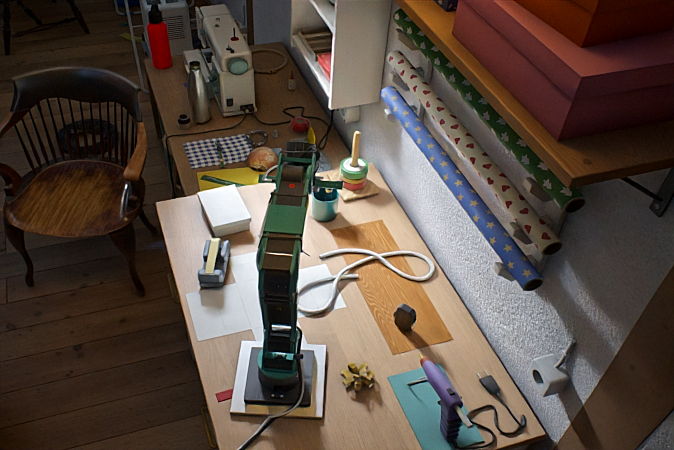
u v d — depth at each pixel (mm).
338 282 1783
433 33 1077
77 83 2558
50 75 2524
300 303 1726
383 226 1941
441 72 1439
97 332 2626
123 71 3995
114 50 4167
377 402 1526
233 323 1674
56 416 2361
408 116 1684
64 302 2728
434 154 1579
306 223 1942
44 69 2513
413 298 1750
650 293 1099
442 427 1456
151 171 3339
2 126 2483
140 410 2387
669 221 1025
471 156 1403
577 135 875
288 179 1387
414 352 1628
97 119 3580
